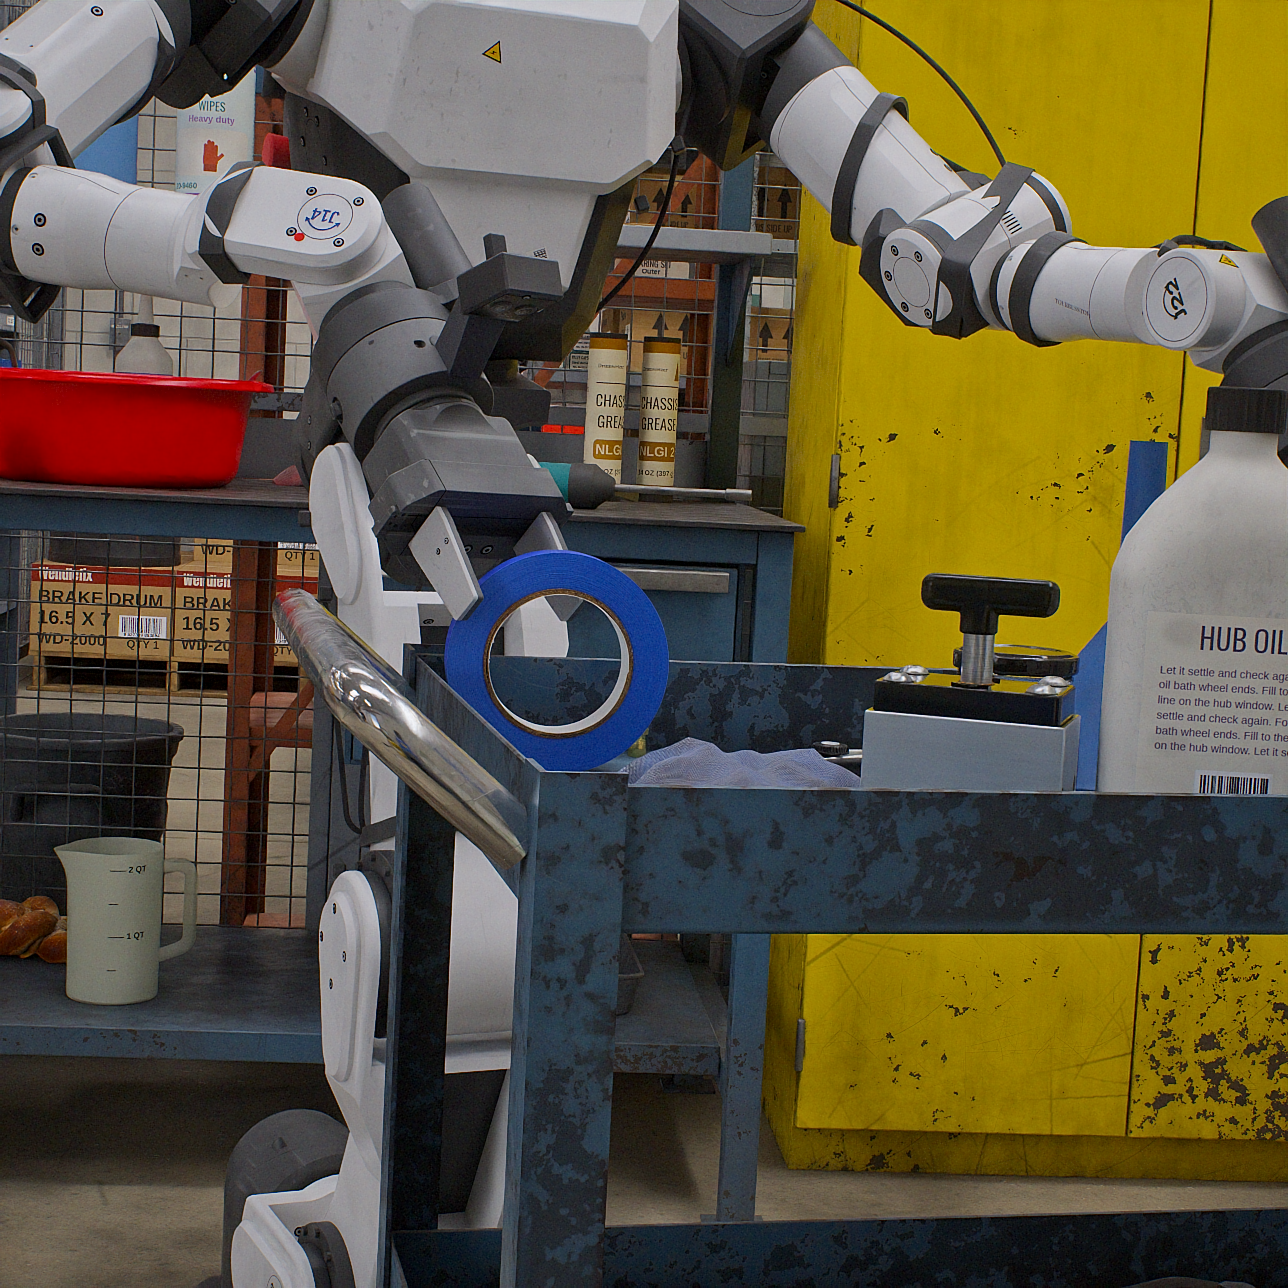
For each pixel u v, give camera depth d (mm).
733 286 3364
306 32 1637
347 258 1320
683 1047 2960
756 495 3661
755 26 1742
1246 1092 3152
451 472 1261
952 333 1672
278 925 4027
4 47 1484
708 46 1750
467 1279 1374
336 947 1718
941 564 3044
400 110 1614
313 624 1063
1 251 1407
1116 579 1057
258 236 1329
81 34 1503
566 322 1739
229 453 2947
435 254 1360
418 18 1599
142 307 3224
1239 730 1032
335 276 1329
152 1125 3211
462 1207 1860
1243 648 1029
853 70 1762
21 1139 3123
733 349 3363
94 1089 3362
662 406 3267
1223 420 1041
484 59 1627
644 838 901
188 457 2880
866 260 1719
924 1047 3109
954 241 1649
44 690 7677
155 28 1545
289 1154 2053
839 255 3056
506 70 1636
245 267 1342
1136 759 1040
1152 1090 3141
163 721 3923
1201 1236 1477
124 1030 2901
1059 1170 3194
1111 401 3040
